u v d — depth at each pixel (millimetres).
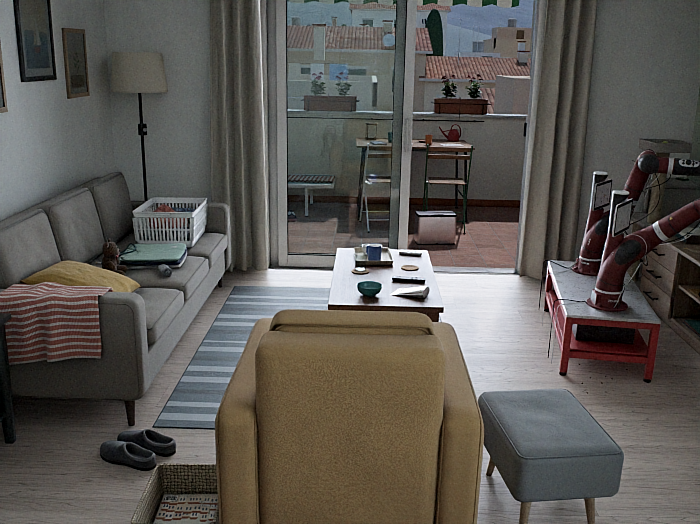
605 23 4879
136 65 4691
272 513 2126
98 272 3378
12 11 3656
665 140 4827
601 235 4194
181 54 5008
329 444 2054
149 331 3132
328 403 2016
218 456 2082
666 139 4826
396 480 2071
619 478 2365
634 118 5056
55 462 2830
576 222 5174
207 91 5076
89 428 3095
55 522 2466
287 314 2108
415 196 7885
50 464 2816
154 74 4762
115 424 3134
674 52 4921
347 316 2103
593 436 2417
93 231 4012
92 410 3252
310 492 2097
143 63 4704
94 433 3055
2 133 3600
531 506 2614
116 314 2920
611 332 3743
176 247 4070
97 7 4812
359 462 2064
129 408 3091
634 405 3398
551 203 5149
